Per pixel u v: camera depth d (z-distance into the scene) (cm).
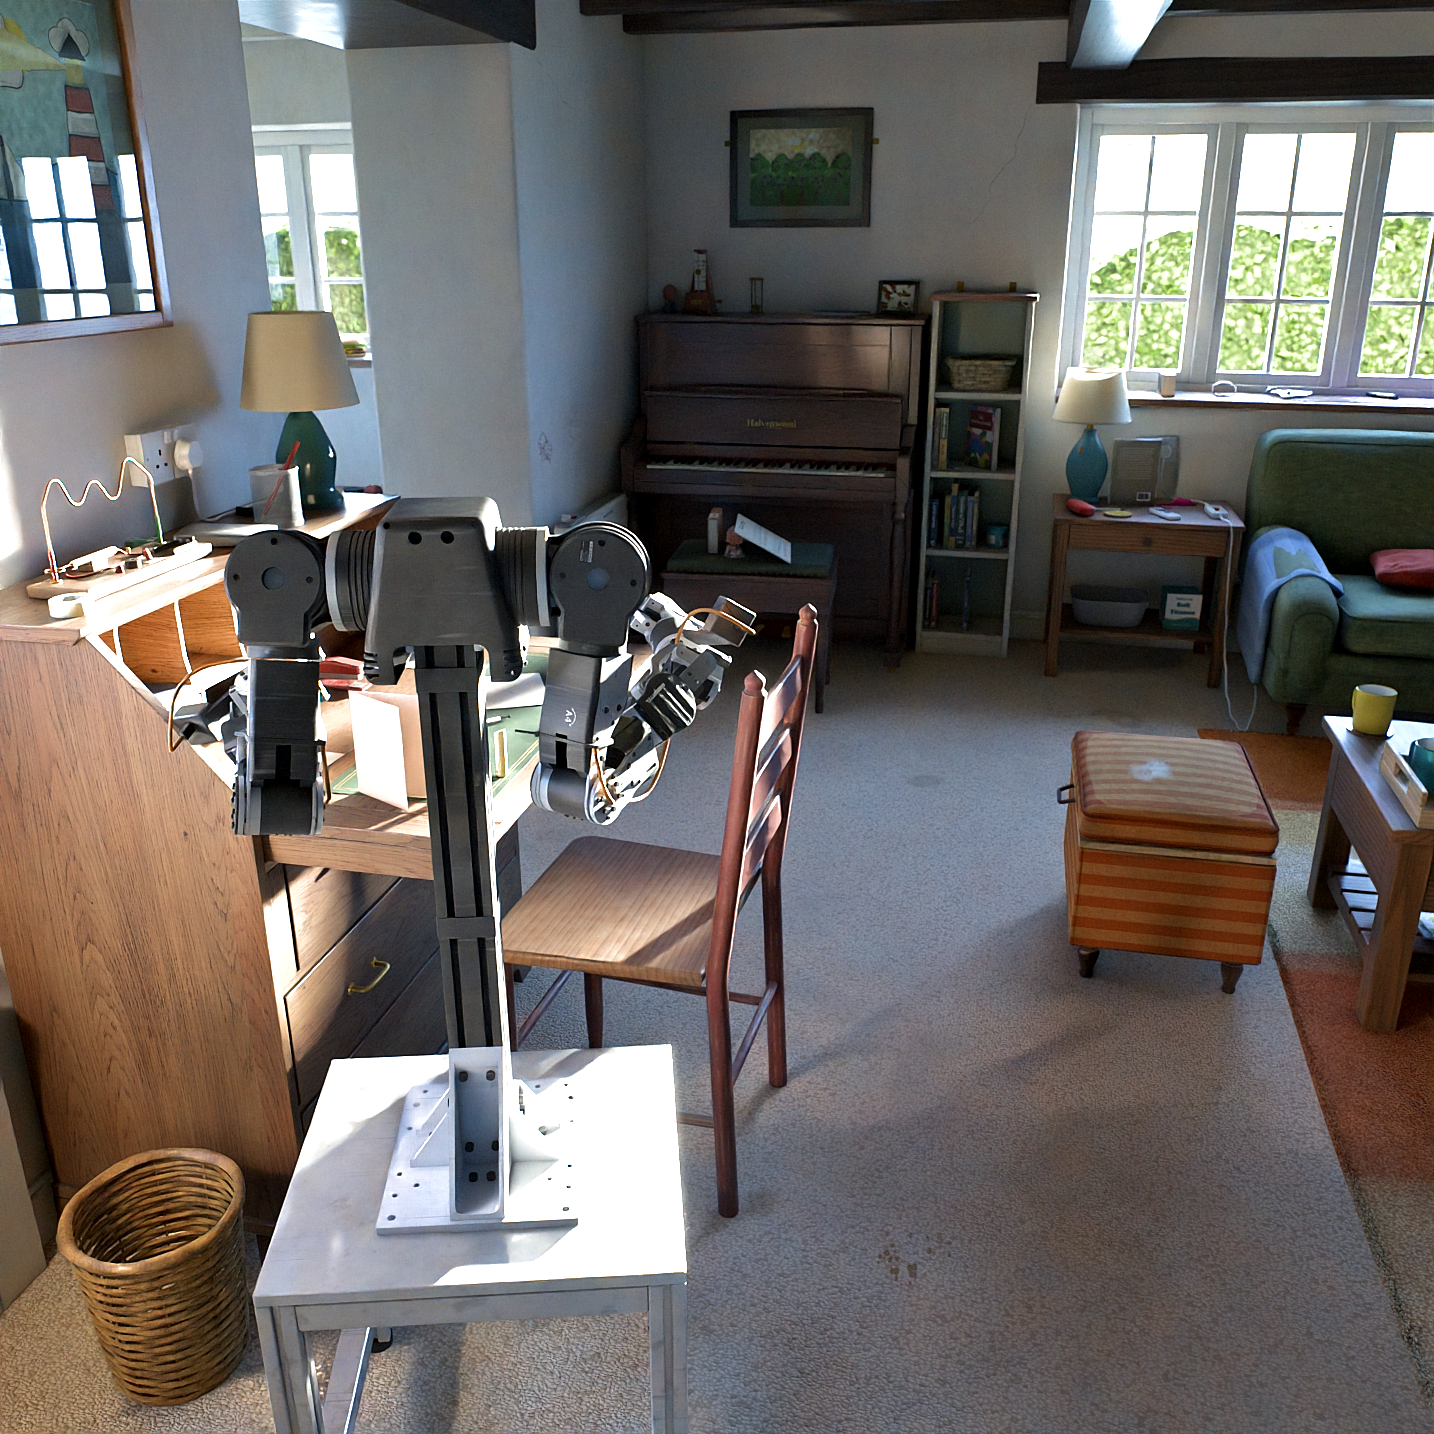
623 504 445.1
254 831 123.3
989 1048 248.8
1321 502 434.9
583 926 204.6
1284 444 437.2
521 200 360.4
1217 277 467.8
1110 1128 226.2
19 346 182.6
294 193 534.6
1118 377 440.2
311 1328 132.2
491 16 328.5
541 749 128.6
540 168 372.5
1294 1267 195.2
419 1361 179.2
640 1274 132.9
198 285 221.7
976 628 485.4
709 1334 183.8
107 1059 187.5
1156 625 459.4
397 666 129.1
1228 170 455.2
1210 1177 214.2
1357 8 387.2
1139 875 258.4
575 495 425.2
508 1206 140.8
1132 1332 183.8
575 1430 168.8
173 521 220.1
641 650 237.6
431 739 128.9
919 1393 174.2
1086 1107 231.7
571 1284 132.5
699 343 460.7
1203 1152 220.1
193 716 141.0
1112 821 255.8
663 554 491.8
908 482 434.5
